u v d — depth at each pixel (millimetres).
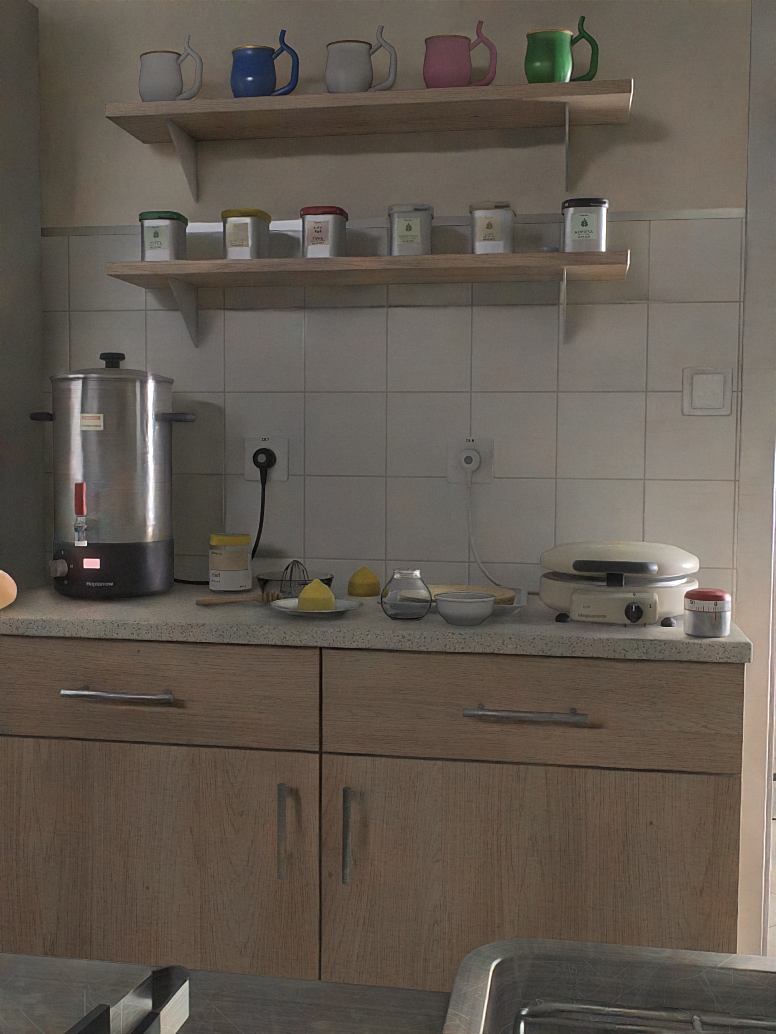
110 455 1778
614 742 1513
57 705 1650
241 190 1984
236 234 1850
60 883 1667
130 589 1800
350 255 1958
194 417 1870
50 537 2087
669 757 1502
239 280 1908
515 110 1788
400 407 1959
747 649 1456
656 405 1885
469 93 1737
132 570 1800
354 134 1933
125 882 1649
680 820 1505
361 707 1571
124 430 1782
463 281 1902
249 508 2018
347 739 1577
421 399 1952
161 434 1833
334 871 1593
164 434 1842
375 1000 513
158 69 1868
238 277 1873
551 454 1920
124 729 1634
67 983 527
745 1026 458
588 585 1584
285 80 1958
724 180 1844
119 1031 472
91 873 1657
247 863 1614
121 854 1647
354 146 1945
